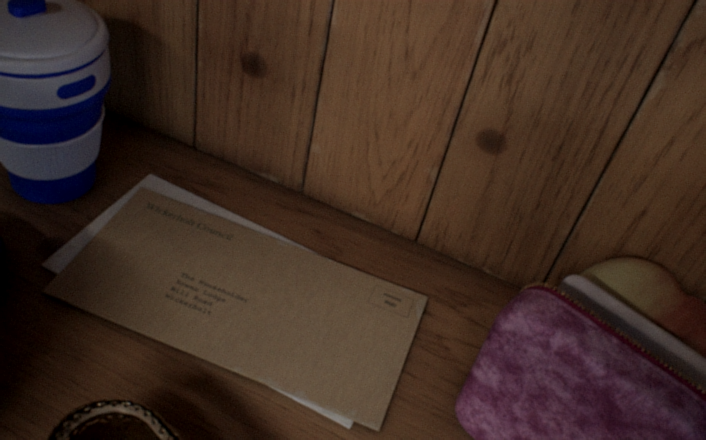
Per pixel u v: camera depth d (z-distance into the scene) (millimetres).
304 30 456
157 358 418
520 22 397
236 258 480
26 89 409
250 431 395
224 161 556
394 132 475
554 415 328
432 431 415
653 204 431
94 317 431
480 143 453
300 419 406
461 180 476
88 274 449
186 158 551
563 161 438
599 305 359
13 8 409
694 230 430
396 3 420
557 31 392
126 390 400
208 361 423
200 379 413
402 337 457
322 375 425
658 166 415
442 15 413
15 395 386
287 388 414
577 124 419
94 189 509
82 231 476
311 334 446
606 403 303
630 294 382
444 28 417
